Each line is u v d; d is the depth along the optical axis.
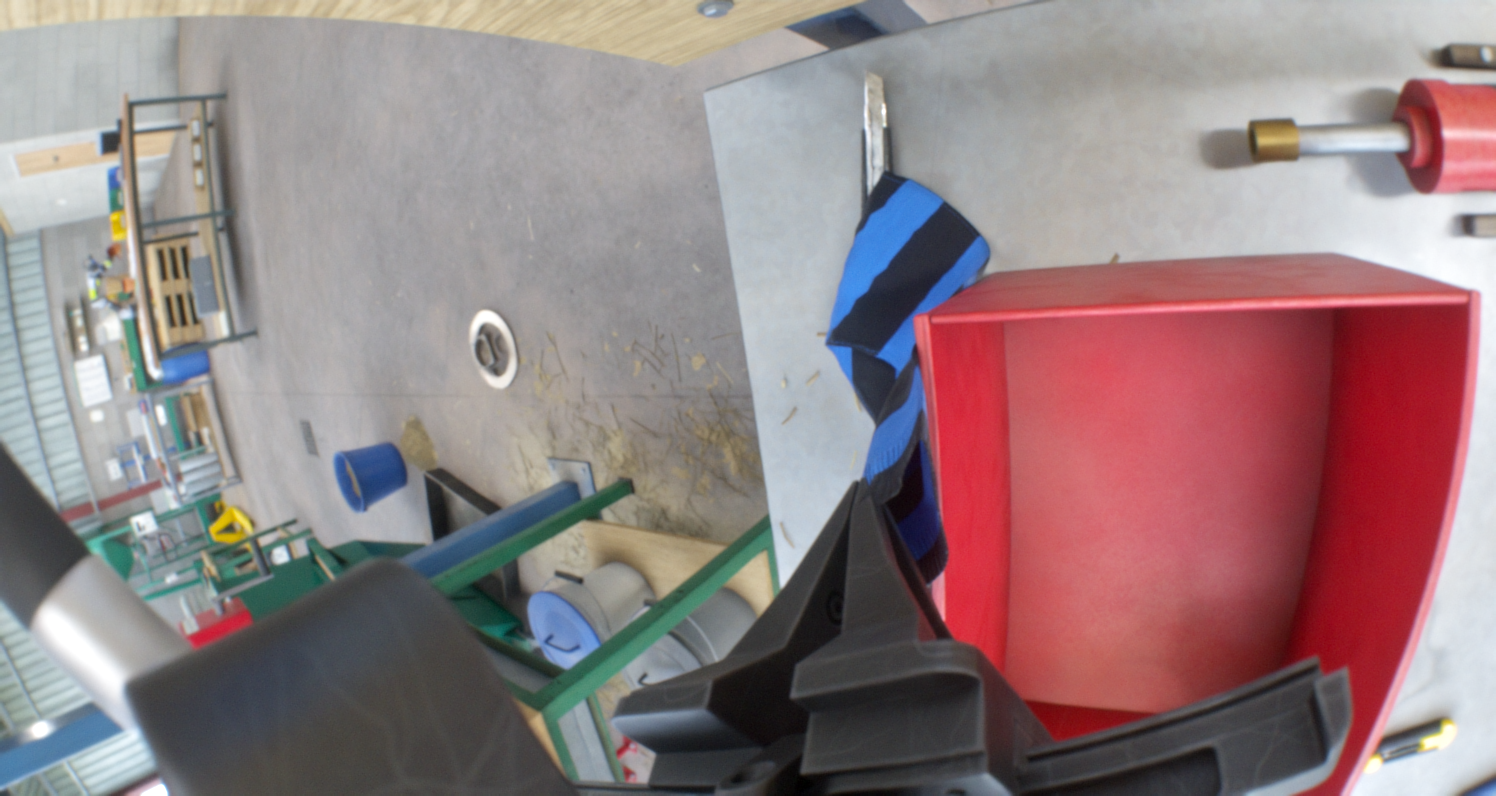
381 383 2.589
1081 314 0.140
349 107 2.275
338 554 2.110
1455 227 0.127
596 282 1.621
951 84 0.252
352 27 2.153
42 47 3.409
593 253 1.603
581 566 1.985
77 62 3.793
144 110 4.545
